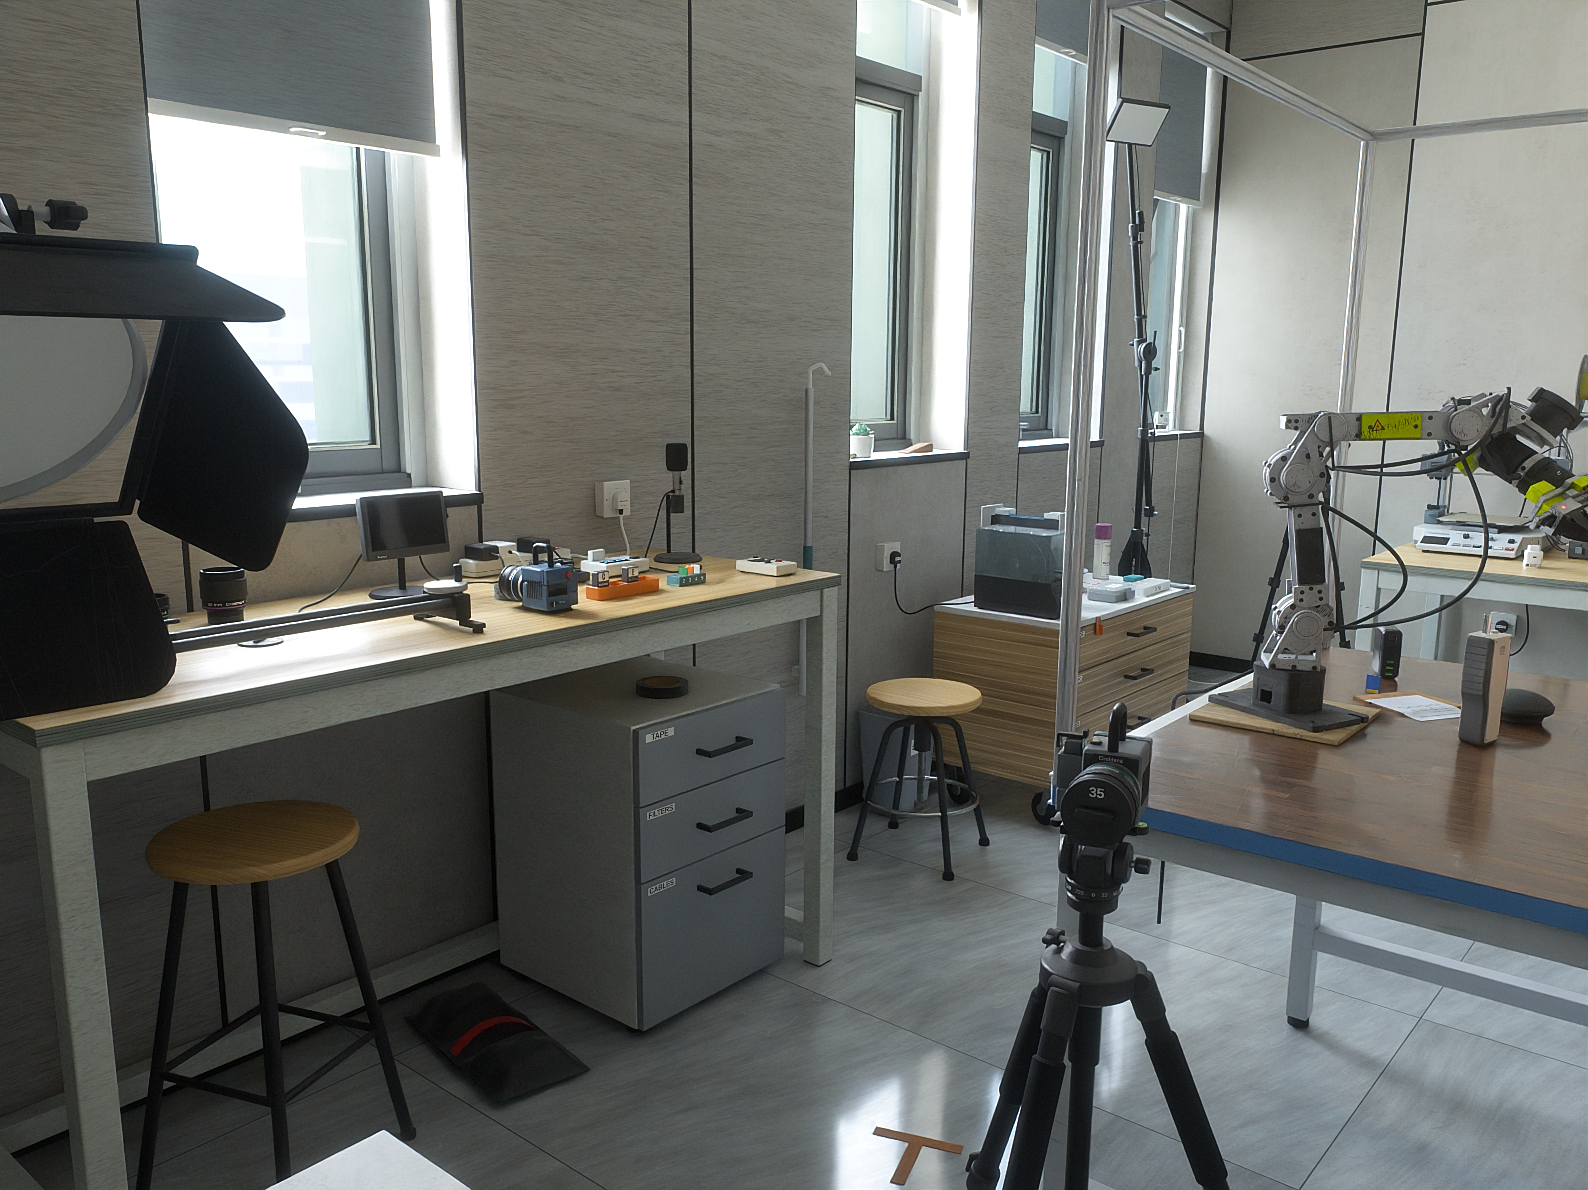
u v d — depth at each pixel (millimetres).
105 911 2239
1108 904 1287
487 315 2691
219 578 2142
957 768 3975
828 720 2782
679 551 3225
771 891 2794
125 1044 2296
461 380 2717
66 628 667
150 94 2193
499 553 2672
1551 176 4333
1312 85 5169
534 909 2711
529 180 2729
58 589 670
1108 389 4920
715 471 3289
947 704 3349
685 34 3017
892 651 4015
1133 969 1304
